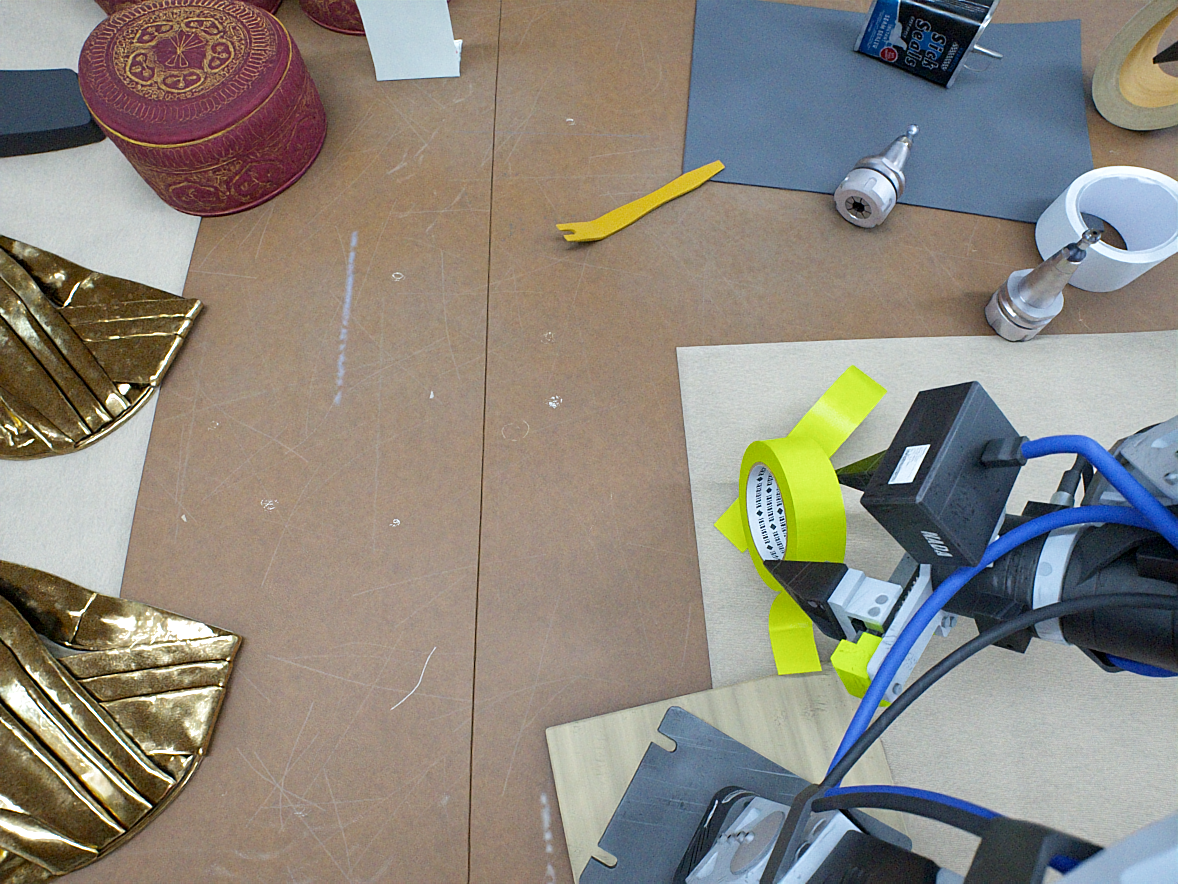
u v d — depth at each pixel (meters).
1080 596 0.271
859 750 0.280
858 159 0.642
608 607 0.496
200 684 0.464
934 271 0.600
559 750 0.450
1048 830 0.158
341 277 0.597
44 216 0.622
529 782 0.455
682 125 0.659
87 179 0.638
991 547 0.291
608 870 0.416
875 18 0.650
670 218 0.619
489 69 0.686
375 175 0.637
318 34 0.709
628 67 0.687
